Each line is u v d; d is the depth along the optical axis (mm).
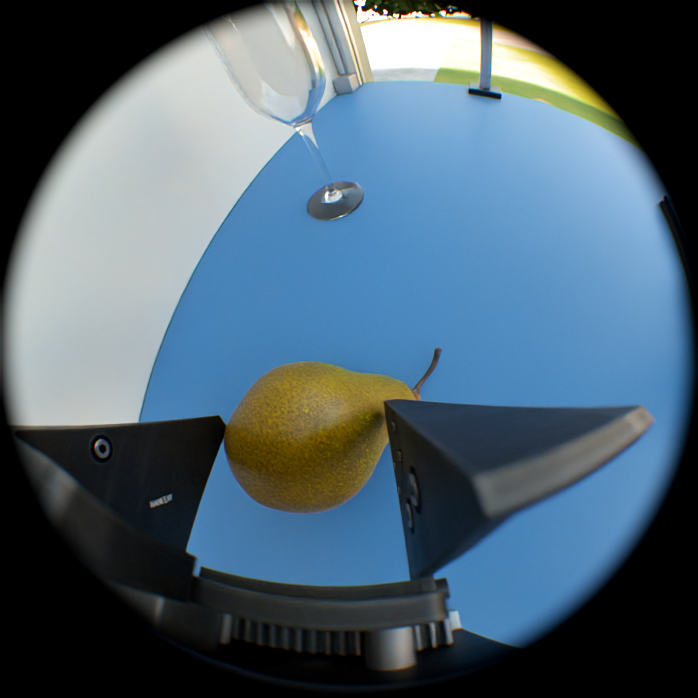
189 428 84
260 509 150
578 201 151
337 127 266
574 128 177
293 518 143
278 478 83
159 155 142
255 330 193
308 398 94
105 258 137
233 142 211
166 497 60
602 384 113
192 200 203
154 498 54
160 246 190
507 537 105
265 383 104
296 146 272
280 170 258
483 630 78
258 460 84
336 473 88
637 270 118
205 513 159
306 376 103
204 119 161
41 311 88
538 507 106
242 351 190
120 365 178
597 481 95
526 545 99
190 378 199
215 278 225
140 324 193
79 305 124
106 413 165
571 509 96
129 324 181
